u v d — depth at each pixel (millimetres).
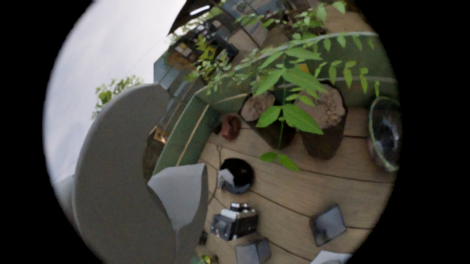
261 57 263
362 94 118
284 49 200
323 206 152
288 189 262
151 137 713
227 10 4014
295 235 155
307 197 204
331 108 121
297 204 214
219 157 580
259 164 392
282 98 374
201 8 2278
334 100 119
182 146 682
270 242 187
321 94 145
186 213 55
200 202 66
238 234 193
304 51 50
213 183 518
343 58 106
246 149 482
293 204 223
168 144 627
